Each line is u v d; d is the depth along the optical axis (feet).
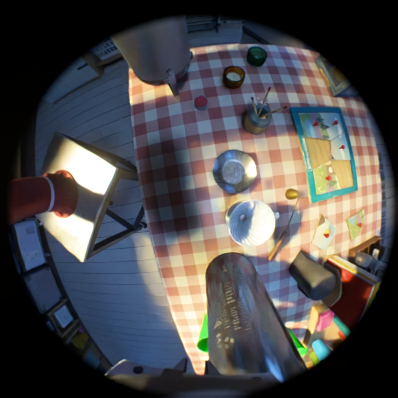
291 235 1.128
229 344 0.407
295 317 1.224
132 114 1.073
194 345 1.318
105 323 4.306
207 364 0.288
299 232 1.121
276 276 1.175
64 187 1.324
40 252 3.616
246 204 0.894
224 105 1.035
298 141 1.032
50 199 1.142
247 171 1.074
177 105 1.051
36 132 3.578
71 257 4.021
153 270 3.875
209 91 1.025
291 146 1.046
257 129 0.942
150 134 1.088
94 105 3.410
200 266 1.192
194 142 1.082
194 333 1.292
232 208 1.090
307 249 1.135
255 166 1.081
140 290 3.986
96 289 4.104
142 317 4.126
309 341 1.142
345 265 0.899
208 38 3.013
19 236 2.880
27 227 3.232
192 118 1.060
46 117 3.496
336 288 0.905
